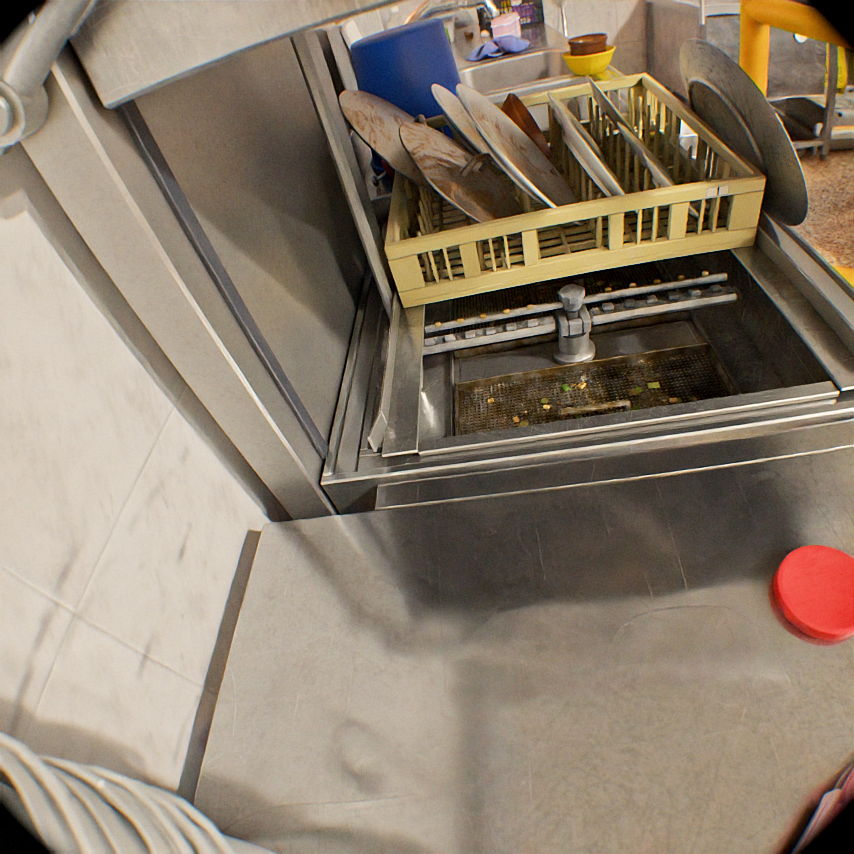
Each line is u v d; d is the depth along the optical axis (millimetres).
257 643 437
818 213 2059
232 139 457
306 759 359
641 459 471
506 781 320
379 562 465
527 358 837
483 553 445
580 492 463
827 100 2172
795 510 395
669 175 717
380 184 1056
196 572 473
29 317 328
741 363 715
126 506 399
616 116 797
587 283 940
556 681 357
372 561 467
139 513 412
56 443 340
